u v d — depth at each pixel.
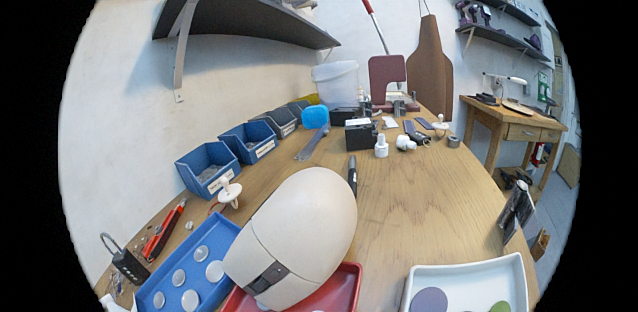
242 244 0.072
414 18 0.758
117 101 0.099
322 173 0.103
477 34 0.507
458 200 0.132
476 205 0.112
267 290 0.067
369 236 0.137
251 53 0.485
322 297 0.088
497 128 0.459
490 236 0.071
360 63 1.100
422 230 0.122
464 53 0.668
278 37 0.571
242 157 0.343
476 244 0.076
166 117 0.234
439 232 0.111
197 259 0.114
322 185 0.091
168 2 0.090
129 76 0.116
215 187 0.247
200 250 0.125
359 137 0.297
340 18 0.975
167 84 0.223
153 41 0.149
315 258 0.070
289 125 0.490
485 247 0.066
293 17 0.400
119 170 0.113
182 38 0.176
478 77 0.700
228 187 0.196
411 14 0.751
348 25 0.985
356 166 0.244
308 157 0.322
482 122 0.680
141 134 0.172
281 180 0.261
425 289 0.067
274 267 0.067
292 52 0.751
